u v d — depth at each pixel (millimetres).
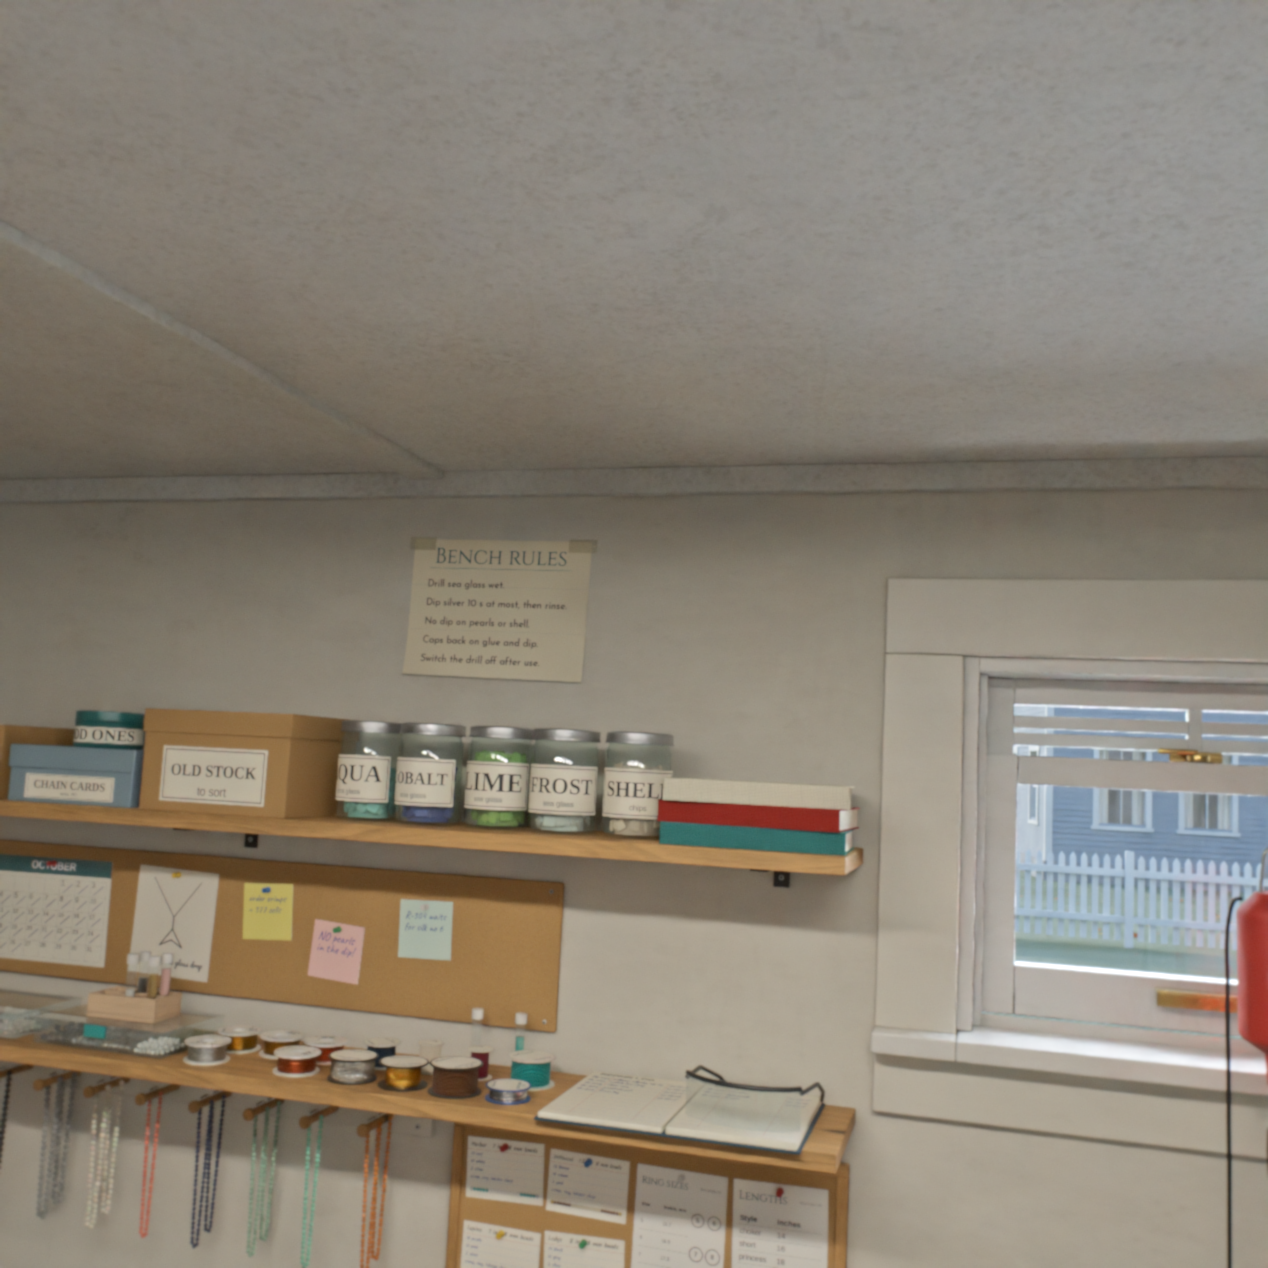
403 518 1759
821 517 1598
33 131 816
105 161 853
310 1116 1605
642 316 1097
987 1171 1457
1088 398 1267
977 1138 1464
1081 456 1491
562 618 1677
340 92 748
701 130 772
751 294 1034
